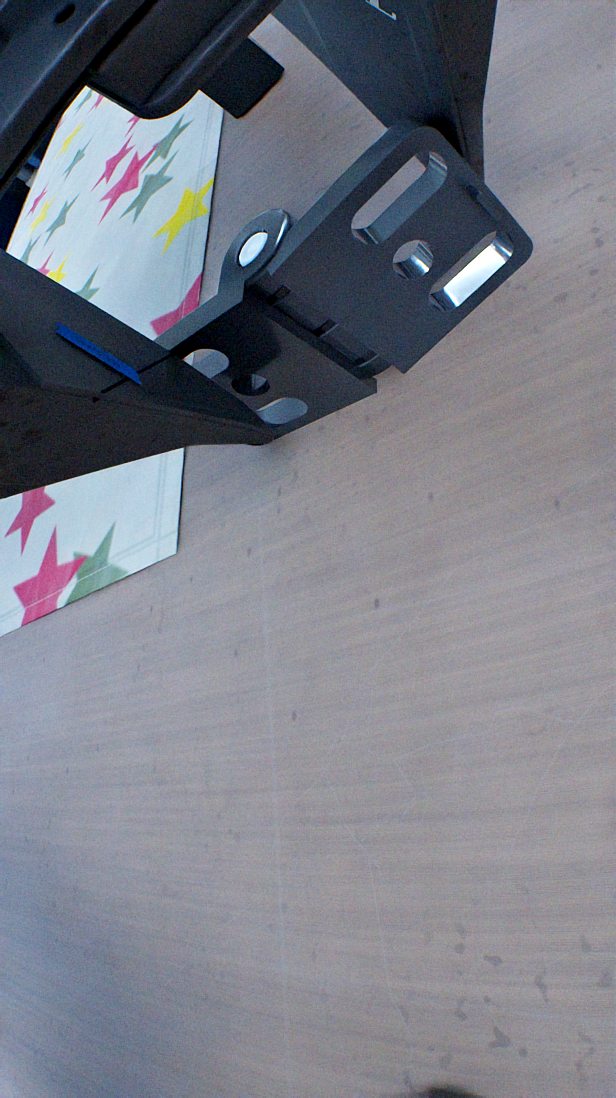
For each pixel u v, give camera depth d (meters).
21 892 0.196
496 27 0.158
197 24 0.056
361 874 0.114
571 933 0.085
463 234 0.120
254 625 0.153
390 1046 0.098
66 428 0.090
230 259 0.129
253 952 0.125
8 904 0.200
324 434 0.156
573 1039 0.079
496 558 0.115
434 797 0.109
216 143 0.263
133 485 0.212
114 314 0.274
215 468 0.183
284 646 0.145
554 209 0.126
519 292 0.127
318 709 0.133
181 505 0.190
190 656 0.167
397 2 0.075
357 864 0.115
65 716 0.204
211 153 0.262
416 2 0.073
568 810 0.093
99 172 0.388
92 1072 0.147
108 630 0.199
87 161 0.427
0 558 0.283
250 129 0.245
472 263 0.133
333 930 0.114
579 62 0.132
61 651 0.217
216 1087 0.119
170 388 0.115
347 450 0.149
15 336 0.086
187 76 0.059
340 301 0.125
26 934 0.187
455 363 0.134
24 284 0.108
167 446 0.114
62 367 0.089
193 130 0.291
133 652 0.186
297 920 0.120
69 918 0.173
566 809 0.093
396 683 0.122
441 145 0.104
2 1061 0.180
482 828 0.101
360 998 0.105
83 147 0.459
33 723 0.218
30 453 0.088
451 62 0.084
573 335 0.116
